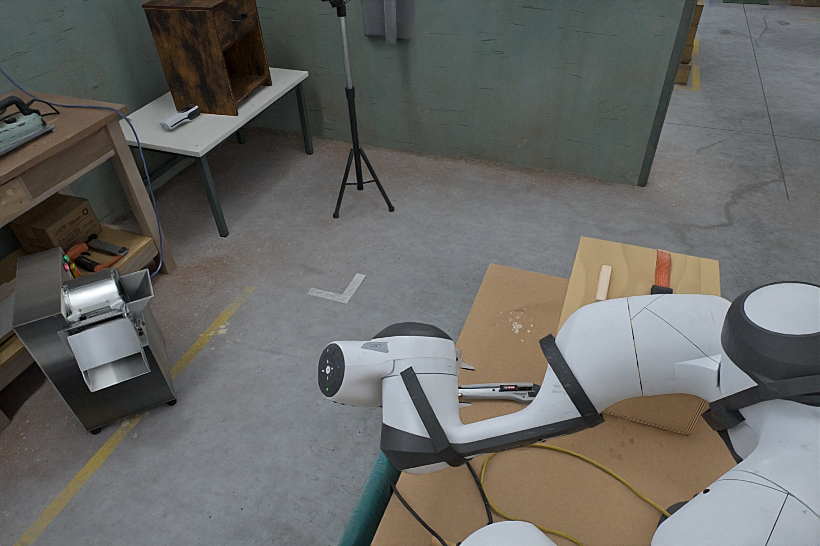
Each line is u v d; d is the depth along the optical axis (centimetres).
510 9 270.8
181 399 205.1
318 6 305.6
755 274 244.9
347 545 89.0
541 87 288.9
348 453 185.3
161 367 192.6
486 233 275.8
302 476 179.6
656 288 98.7
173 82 270.5
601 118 287.6
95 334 168.0
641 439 95.0
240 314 238.4
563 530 83.8
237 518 169.8
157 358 190.6
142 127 268.0
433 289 245.8
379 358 68.5
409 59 305.6
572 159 307.3
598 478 89.9
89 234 245.7
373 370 68.4
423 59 302.6
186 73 265.4
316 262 263.6
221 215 274.9
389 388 67.7
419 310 236.0
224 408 201.2
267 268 261.6
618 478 89.2
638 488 88.3
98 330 168.2
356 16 301.3
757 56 440.4
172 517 170.8
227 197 311.0
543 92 290.1
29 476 183.5
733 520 38.4
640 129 283.9
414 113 325.1
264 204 304.0
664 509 85.6
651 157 290.4
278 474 180.5
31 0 232.6
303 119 330.2
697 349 55.3
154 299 248.0
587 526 84.1
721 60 437.0
